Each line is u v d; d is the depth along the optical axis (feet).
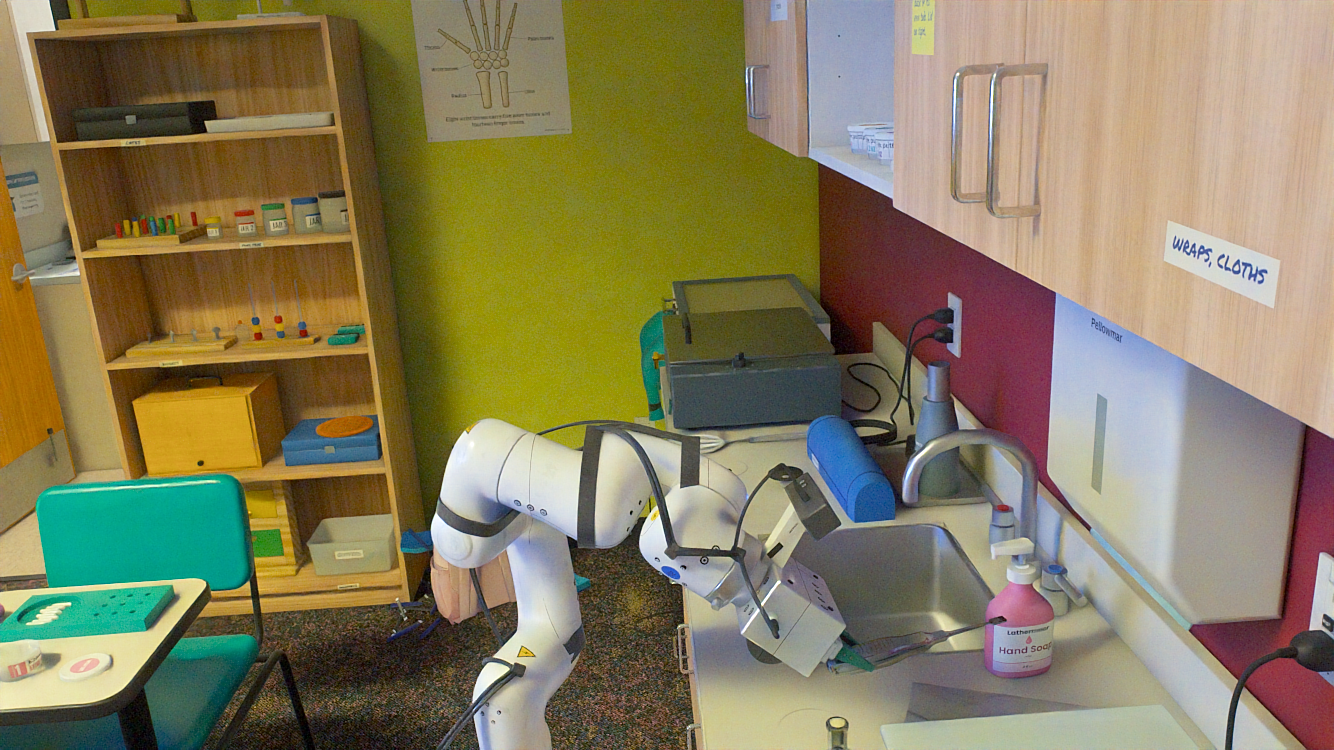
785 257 11.385
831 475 5.978
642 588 11.214
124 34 9.552
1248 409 3.115
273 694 9.674
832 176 10.363
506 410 11.768
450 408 11.736
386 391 10.690
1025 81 2.433
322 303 11.293
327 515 12.002
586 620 10.637
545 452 3.393
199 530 7.663
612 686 9.479
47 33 9.357
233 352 10.403
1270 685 3.444
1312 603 3.194
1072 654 4.275
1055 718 2.949
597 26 10.627
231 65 10.559
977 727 2.931
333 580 11.102
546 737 3.819
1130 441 3.407
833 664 3.358
